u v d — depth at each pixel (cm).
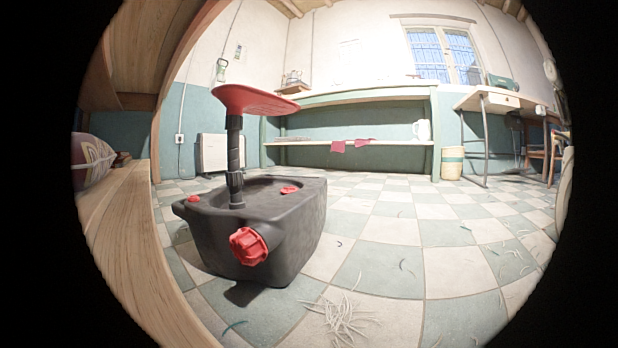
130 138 57.6
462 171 126.3
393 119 163.0
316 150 211.0
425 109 138.2
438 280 19.1
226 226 21.3
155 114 72.6
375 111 172.2
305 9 202.0
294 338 11.1
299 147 223.8
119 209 5.6
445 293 14.7
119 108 35.2
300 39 217.5
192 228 21.6
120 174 17.0
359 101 170.9
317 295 21.5
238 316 13.2
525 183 48.2
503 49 66.3
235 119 27.5
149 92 62.8
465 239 29.3
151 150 72.1
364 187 106.3
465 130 122.6
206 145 115.4
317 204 36.1
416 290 18.7
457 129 127.7
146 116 71.2
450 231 36.6
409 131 155.4
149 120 74.8
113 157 16.3
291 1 177.8
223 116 150.8
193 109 116.8
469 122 119.2
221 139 130.4
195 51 102.2
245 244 16.1
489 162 107.0
